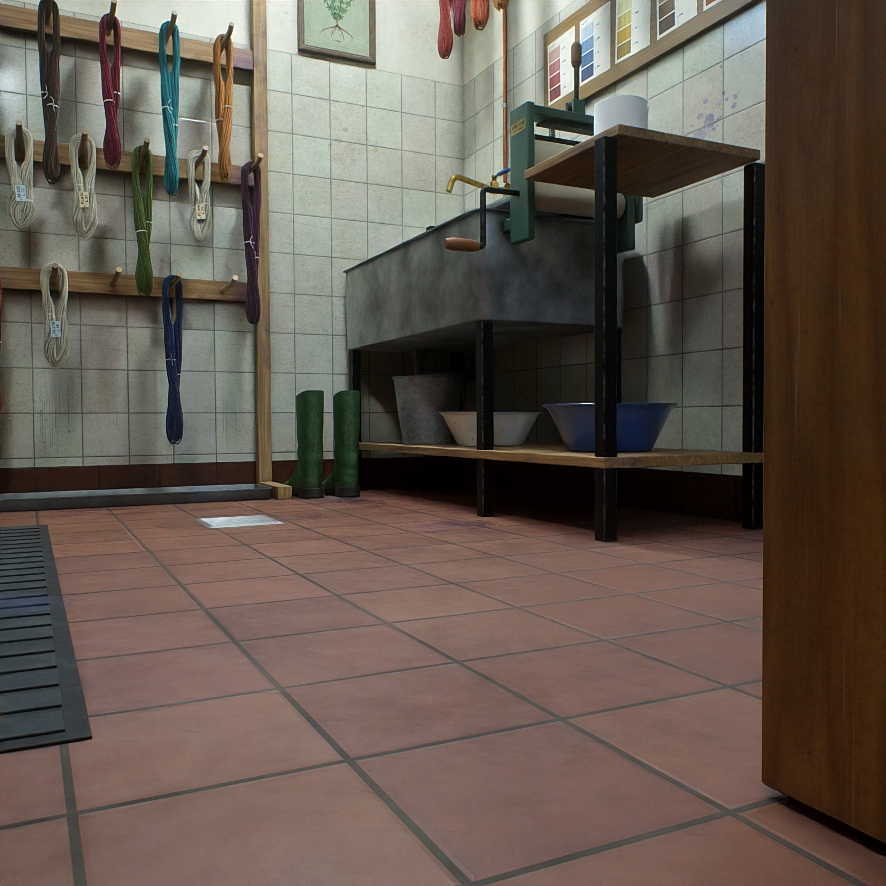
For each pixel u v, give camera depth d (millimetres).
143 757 669
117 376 2921
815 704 550
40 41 2651
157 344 2976
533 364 3043
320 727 733
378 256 2912
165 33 2801
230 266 3082
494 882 485
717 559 1594
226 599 1264
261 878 491
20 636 1028
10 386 2776
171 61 2973
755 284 2004
